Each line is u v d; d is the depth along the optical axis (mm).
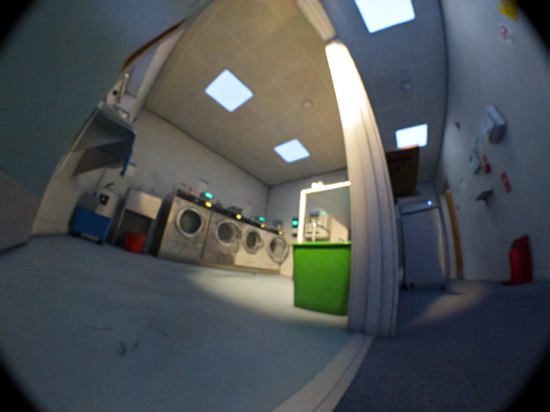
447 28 772
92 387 66
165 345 223
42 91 141
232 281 1411
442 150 2450
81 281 327
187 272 1384
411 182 1101
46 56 92
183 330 308
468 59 756
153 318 317
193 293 688
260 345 313
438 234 1295
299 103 2435
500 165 843
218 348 268
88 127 700
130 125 845
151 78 1796
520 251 574
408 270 1437
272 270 3777
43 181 349
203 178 3584
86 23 127
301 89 2191
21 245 256
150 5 281
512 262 597
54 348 76
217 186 3852
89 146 714
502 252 864
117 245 2049
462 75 991
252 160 4121
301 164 4018
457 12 489
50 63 114
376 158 570
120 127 817
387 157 915
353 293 462
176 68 1920
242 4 1152
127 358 146
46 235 605
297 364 242
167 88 2253
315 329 444
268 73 2008
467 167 1583
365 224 521
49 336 85
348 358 253
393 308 377
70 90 257
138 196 2113
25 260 203
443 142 2295
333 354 281
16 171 158
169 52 1630
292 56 1734
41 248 367
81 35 142
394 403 108
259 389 163
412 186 1148
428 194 3535
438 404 74
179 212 2334
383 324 369
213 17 1281
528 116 348
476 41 515
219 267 2745
